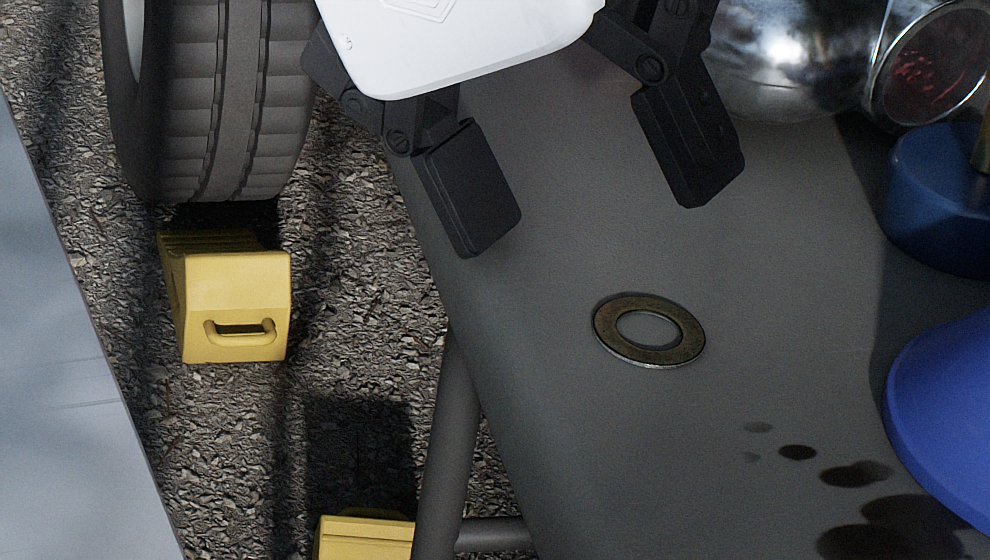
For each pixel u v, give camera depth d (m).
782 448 0.654
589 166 0.780
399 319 1.900
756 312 0.711
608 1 0.650
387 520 1.551
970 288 0.724
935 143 0.748
